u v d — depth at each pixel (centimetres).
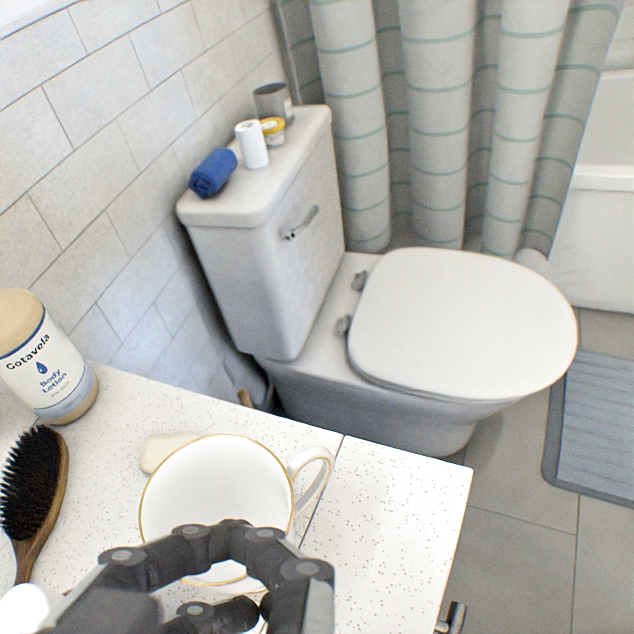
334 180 94.6
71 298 62.6
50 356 37.6
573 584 77.9
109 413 42.1
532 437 102.1
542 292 79.2
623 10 108.9
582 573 78.6
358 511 28.6
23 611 17.2
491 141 98.1
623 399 97.2
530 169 86.3
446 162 96.5
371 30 85.5
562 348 70.1
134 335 75.7
